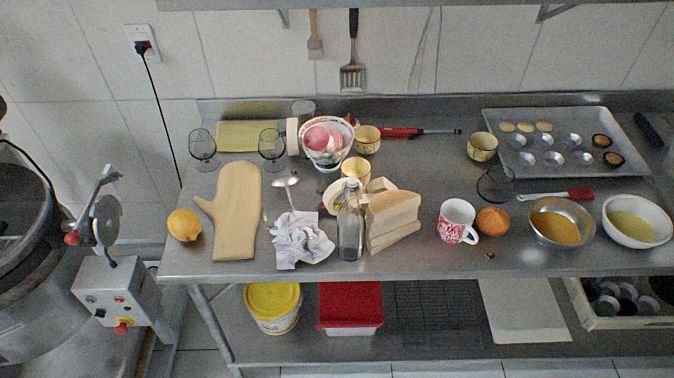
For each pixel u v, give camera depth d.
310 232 1.090
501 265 1.064
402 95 1.400
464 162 1.305
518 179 1.255
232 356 1.543
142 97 1.413
